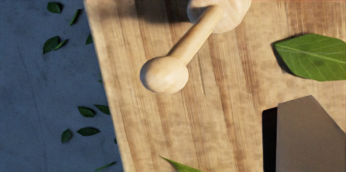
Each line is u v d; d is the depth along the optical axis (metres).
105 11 0.290
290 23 0.277
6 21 1.307
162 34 0.290
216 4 0.252
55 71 1.334
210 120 0.303
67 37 1.296
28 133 1.411
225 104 0.298
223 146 0.308
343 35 0.274
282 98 0.292
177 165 0.315
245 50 0.286
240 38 0.284
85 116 1.361
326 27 0.274
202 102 0.300
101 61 0.301
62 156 1.420
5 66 1.351
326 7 0.271
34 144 1.420
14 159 1.448
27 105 1.381
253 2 0.276
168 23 0.287
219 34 0.285
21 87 1.365
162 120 0.308
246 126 0.301
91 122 1.369
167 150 0.315
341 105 0.288
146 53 0.295
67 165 1.427
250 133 0.302
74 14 1.273
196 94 0.299
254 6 0.276
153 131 0.312
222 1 0.251
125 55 0.297
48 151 1.421
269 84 0.290
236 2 0.251
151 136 0.313
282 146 0.057
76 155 1.412
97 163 1.410
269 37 0.281
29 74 1.349
